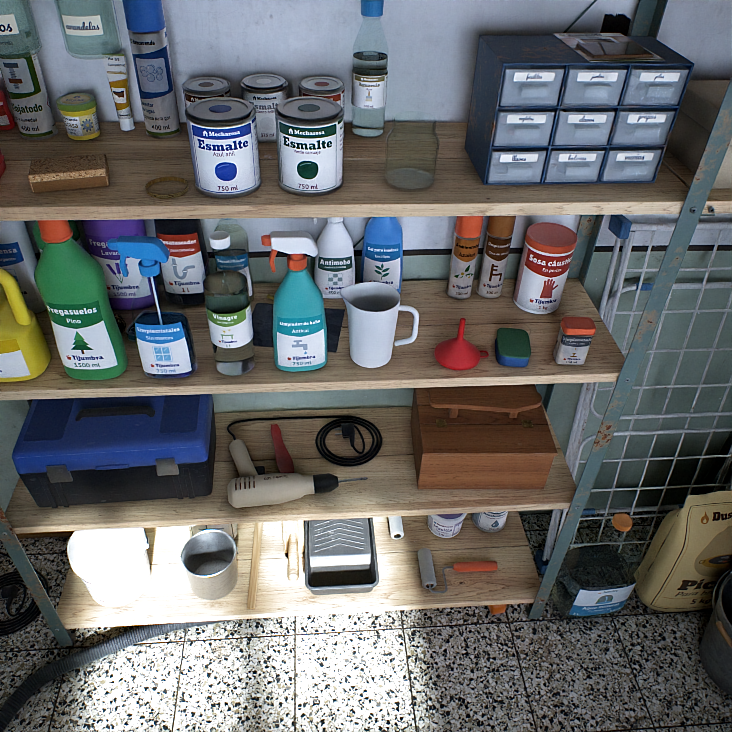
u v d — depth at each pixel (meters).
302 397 1.775
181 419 1.483
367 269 1.424
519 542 1.989
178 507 1.526
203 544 1.854
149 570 1.843
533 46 1.035
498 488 1.591
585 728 1.689
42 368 1.242
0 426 1.760
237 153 0.986
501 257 1.421
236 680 1.755
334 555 1.908
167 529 1.988
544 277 1.385
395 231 1.370
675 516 1.737
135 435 1.445
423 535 1.998
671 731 1.689
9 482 1.904
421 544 1.973
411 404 1.825
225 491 1.565
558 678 1.784
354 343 1.265
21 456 1.398
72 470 1.436
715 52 1.269
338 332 1.375
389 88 1.265
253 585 1.848
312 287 1.174
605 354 1.347
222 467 1.621
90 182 1.030
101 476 1.460
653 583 1.877
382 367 1.296
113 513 1.508
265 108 1.155
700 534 1.726
